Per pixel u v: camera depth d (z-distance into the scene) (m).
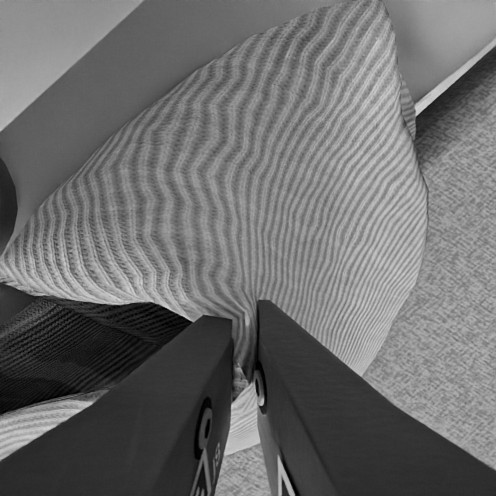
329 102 0.139
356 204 0.153
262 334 0.110
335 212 0.149
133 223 0.121
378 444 0.082
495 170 0.209
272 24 0.146
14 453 0.079
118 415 0.087
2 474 0.076
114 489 0.073
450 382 0.210
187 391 0.093
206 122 0.129
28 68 0.085
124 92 0.144
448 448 0.081
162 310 0.167
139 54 0.144
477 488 0.074
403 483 0.075
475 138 0.208
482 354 0.211
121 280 0.121
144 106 0.145
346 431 0.084
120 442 0.082
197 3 0.145
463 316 0.210
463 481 0.075
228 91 0.132
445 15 0.156
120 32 0.144
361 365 0.185
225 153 0.128
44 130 0.143
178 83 0.145
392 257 0.169
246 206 0.128
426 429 0.085
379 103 0.146
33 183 0.144
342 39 0.137
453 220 0.209
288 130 0.135
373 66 0.141
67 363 0.185
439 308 0.209
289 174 0.137
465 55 0.179
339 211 0.150
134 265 0.120
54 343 0.163
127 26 0.144
